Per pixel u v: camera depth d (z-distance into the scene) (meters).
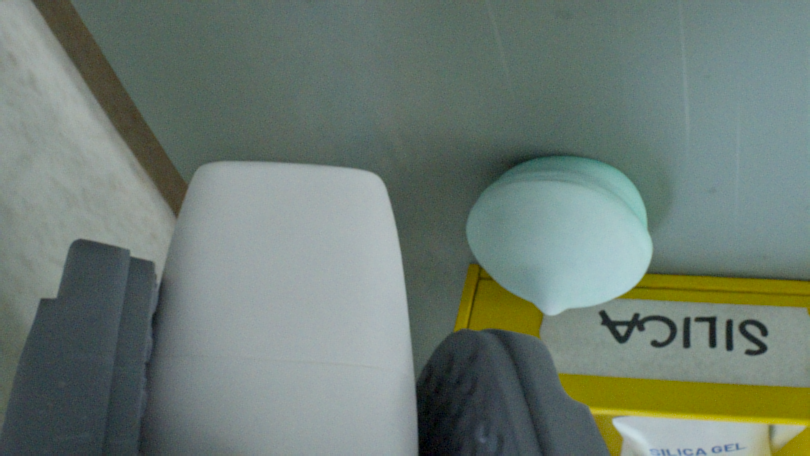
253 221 0.118
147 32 0.186
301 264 0.115
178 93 0.201
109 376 0.091
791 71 0.155
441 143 0.195
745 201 0.187
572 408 0.115
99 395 0.088
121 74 0.199
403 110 0.189
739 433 0.200
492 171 0.199
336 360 0.111
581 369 0.205
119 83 0.235
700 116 0.170
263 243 0.116
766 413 0.187
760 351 0.196
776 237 0.194
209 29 0.182
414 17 0.167
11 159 0.198
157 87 0.201
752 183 0.182
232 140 0.211
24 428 0.081
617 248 0.180
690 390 0.195
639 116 0.174
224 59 0.188
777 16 0.146
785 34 0.149
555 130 0.184
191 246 0.117
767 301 0.203
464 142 0.193
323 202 0.120
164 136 0.215
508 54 0.170
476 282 0.227
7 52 0.194
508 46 0.168
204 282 0.114
